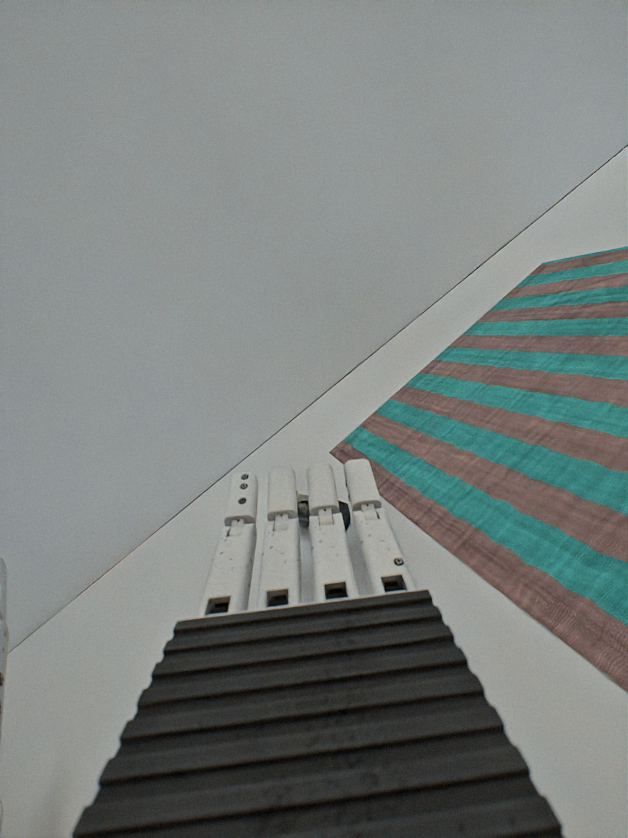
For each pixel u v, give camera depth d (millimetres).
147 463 375
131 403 354
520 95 400
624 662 103
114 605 320
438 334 358
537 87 404
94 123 287
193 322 352
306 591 198
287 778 57
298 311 384
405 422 269
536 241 396
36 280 302
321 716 66
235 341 371
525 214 444
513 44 382
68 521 364
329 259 380
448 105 377
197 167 319
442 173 395
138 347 342
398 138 369
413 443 243
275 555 133
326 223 369
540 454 176
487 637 129
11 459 332
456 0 351
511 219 440
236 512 157
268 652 82
